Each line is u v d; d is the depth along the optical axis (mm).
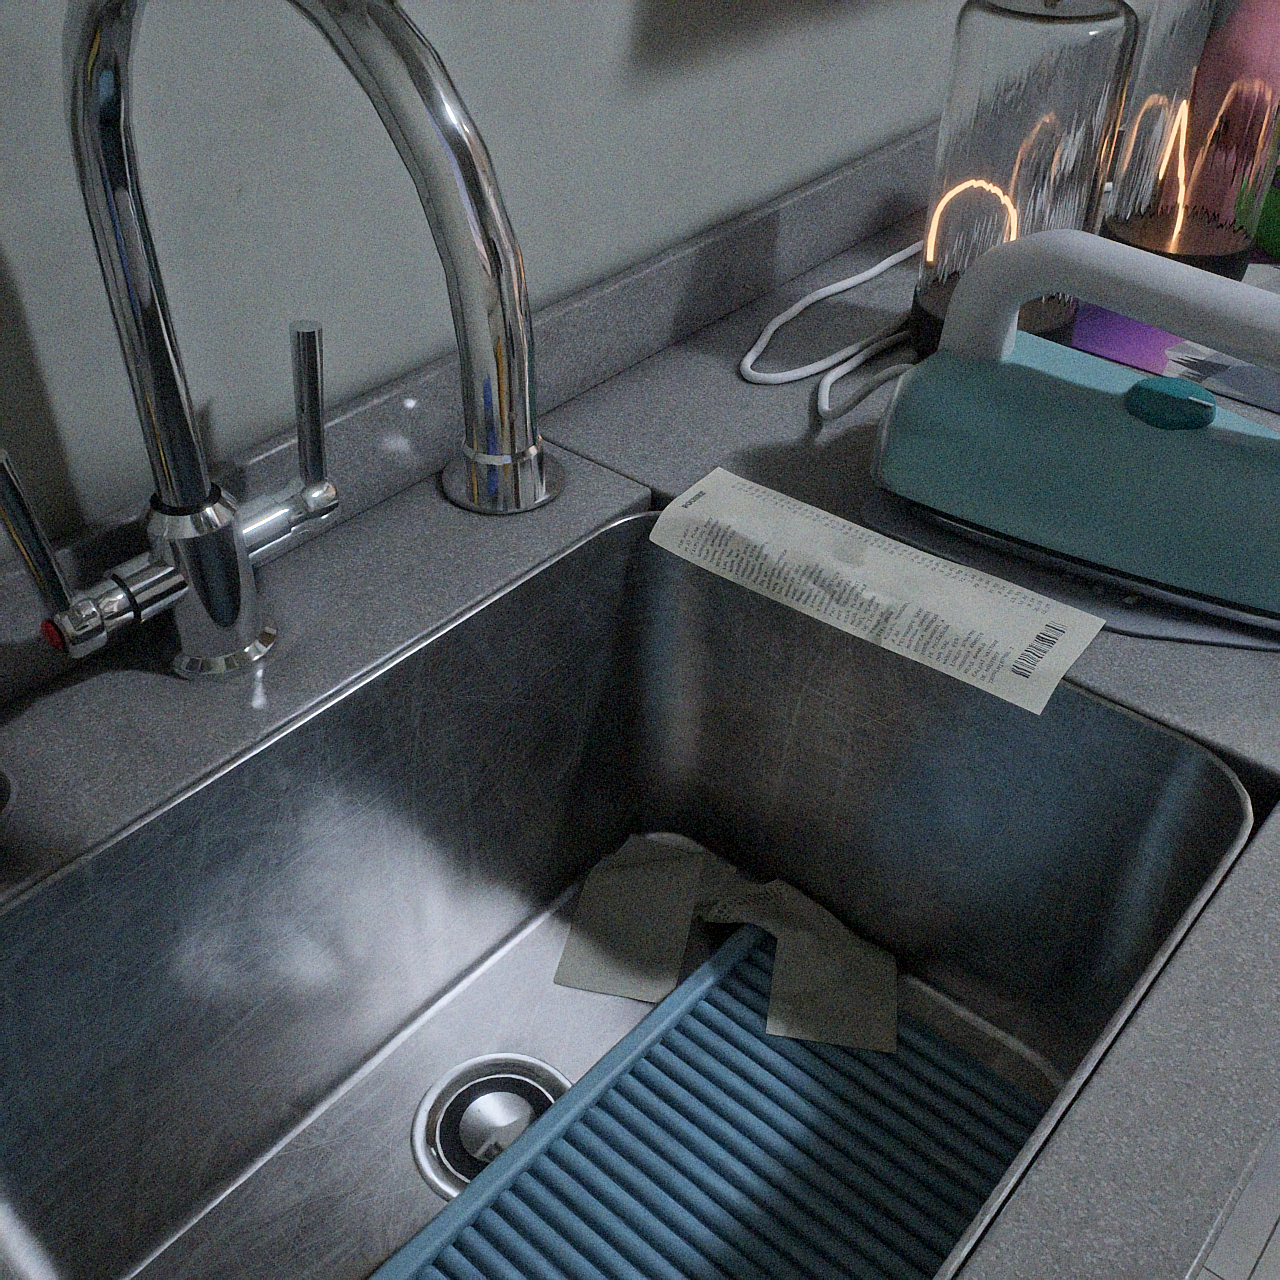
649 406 820
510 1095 715
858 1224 656
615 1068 709
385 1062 734
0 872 528
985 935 726
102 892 548
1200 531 634
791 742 759
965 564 688
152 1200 642
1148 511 642
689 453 777
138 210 502
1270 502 619
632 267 833
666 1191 669
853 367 854
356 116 634
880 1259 638
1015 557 693
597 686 771
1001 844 690
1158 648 641
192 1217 664
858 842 759
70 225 549
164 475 567
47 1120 572
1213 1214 423
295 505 627
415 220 688
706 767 819
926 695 679
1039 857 677
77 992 558
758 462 770
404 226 684
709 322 904
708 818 839
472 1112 707
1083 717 622
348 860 659
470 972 778
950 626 653
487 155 373
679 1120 692
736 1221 652
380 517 724
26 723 595
